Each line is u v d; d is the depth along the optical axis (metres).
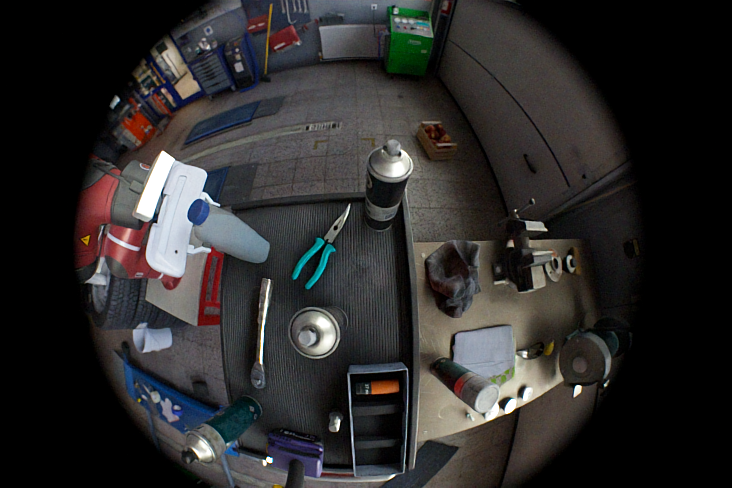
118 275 0.278
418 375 0.327
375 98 2.034
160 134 2.181
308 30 1.768
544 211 1.027
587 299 0.484
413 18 1.344
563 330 0.456
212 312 1.285
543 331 0.465
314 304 0.390
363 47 2.127
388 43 1.687
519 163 1.228
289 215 0.447
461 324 0.493
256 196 1.595
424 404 0.423
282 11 1.324
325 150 1.737
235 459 0.831
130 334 1.105
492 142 1.546
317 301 0.392
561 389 0.623
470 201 1.585
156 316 0.841
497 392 0.228
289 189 1.607
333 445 0.287
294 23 1.582
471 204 1.576
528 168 1.129
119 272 0.277
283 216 0.447
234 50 1.543
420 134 1.717
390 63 1.931
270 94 2.164
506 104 1.152
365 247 0.425
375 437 0.280
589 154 0.523
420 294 0.521
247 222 0.443
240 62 1.784
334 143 1.765
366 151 1.730
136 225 0.153
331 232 0.420
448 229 1.502
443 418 0.403
